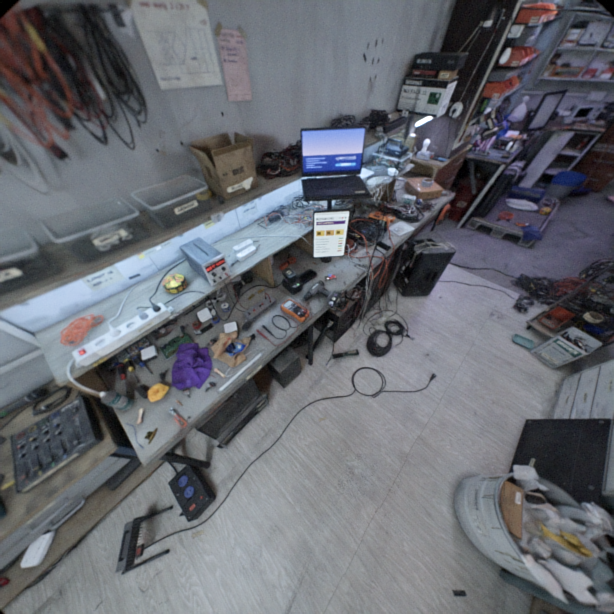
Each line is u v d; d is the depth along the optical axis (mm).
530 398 1965
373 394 1967
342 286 1687
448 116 2413
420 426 1836
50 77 606
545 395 1981
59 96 621
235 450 1751
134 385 1252
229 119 1217
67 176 927
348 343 2311
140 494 1607
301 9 1215
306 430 1830
